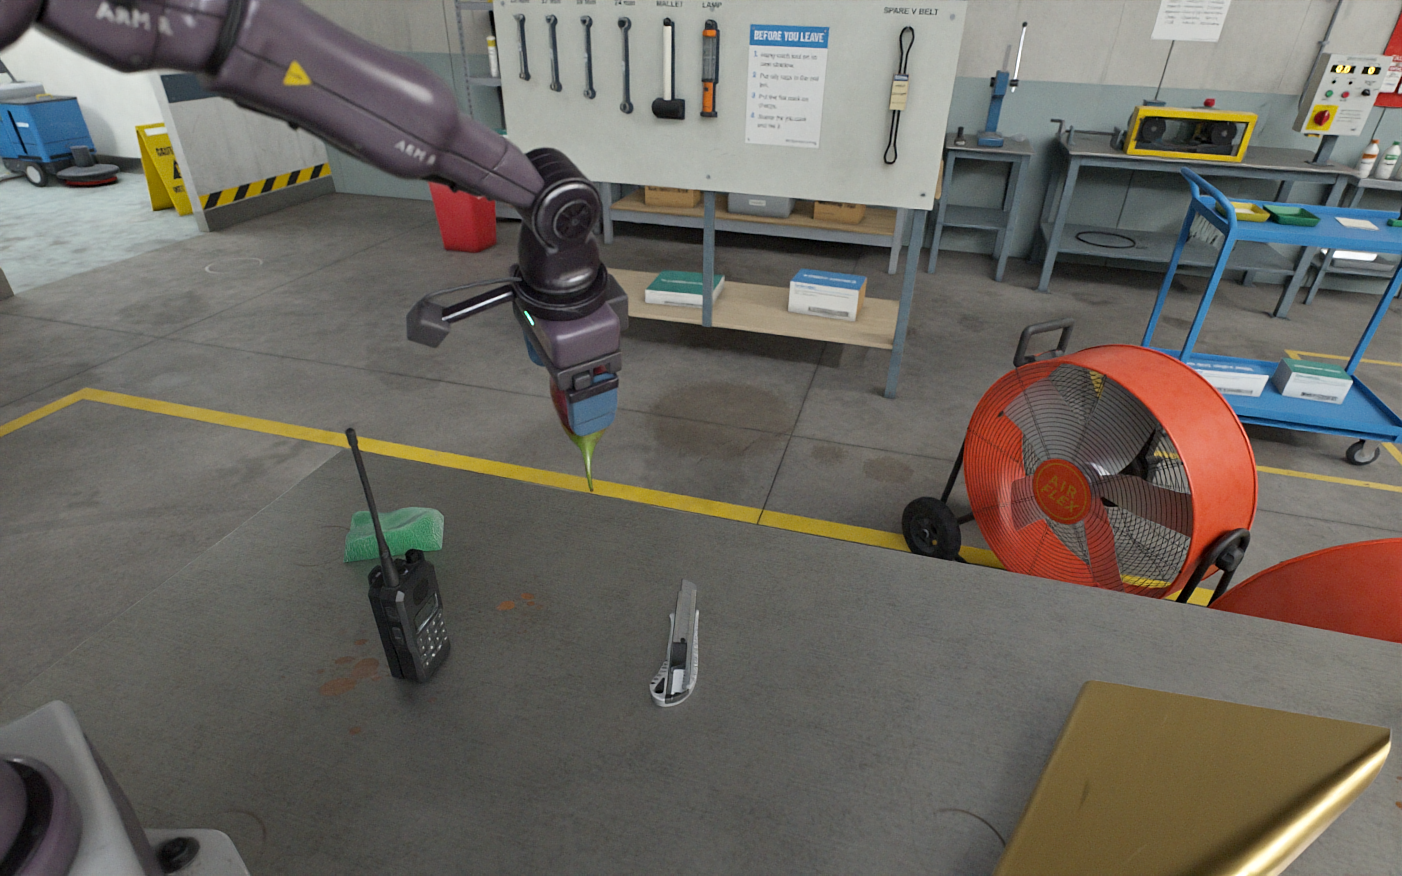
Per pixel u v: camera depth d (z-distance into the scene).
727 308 3.356
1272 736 0.579
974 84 4.513
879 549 0.902
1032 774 0.643
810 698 0.709
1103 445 1.815
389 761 0.640
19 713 0.672
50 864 0.366
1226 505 1.599
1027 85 4.442
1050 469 1.843
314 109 0.356
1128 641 0.780
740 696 0.709
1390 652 0.774
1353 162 4.202
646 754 0.653
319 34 0.340
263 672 0.719
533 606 0.806
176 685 0.703
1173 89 4.258
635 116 2.780
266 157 5.405
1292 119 4.179
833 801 0.618
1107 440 1.803
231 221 5.211
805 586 0.843
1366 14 3.868
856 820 0.604
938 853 0.582
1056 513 1.858
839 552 0.895
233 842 0.576
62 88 6.305
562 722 0.679
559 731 0.671
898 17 2.396
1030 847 0.553
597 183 5.005
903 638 0.778
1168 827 0.534
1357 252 4.416
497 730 0.670
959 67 4.489
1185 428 1.578
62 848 0.376
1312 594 1.185
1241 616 0.815
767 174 2.759
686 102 2.705
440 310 0.537
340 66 0.350
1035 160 4.632
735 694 0.711
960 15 2.348
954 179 4.814
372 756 0.644
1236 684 0.733
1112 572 1.871
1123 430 1.642
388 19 5.269
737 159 2.760
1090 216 4.708
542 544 0.896
